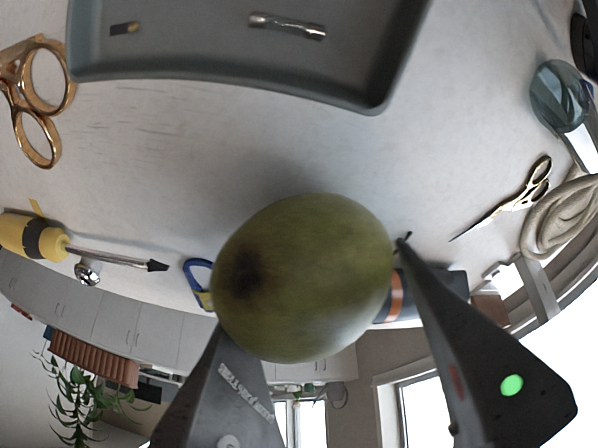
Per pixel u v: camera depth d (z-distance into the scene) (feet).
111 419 12.823
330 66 0.197
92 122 0.218
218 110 0.236
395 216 0.367
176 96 0.218
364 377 5.631
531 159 0.266
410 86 0.215
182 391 0.202
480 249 0.459
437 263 0.486
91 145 0.242
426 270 0.197
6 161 0.209
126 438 10.480
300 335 0.192
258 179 0.309
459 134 0.253
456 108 0.227
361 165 0.296
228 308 0.188
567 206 0.265
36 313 3.462
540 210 0.322
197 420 0.169
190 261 0.430
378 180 0.313
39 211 0.320
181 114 0.234
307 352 0.209
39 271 4.201
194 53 0.178
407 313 0.410
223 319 0.205
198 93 0.219
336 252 0.187
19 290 3.420
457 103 0.222
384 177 0.310
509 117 0.220
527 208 0.358
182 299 0.580
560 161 0.255
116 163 0.271
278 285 0.171
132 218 0.352
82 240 0.395
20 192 0.273
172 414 0.176
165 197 0.323
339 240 0.192
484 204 0.349
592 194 0.297
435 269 0.461
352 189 0.325
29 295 3.588
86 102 0.196
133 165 0.277
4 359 2.321
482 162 0.283
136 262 0.366
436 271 0.451
